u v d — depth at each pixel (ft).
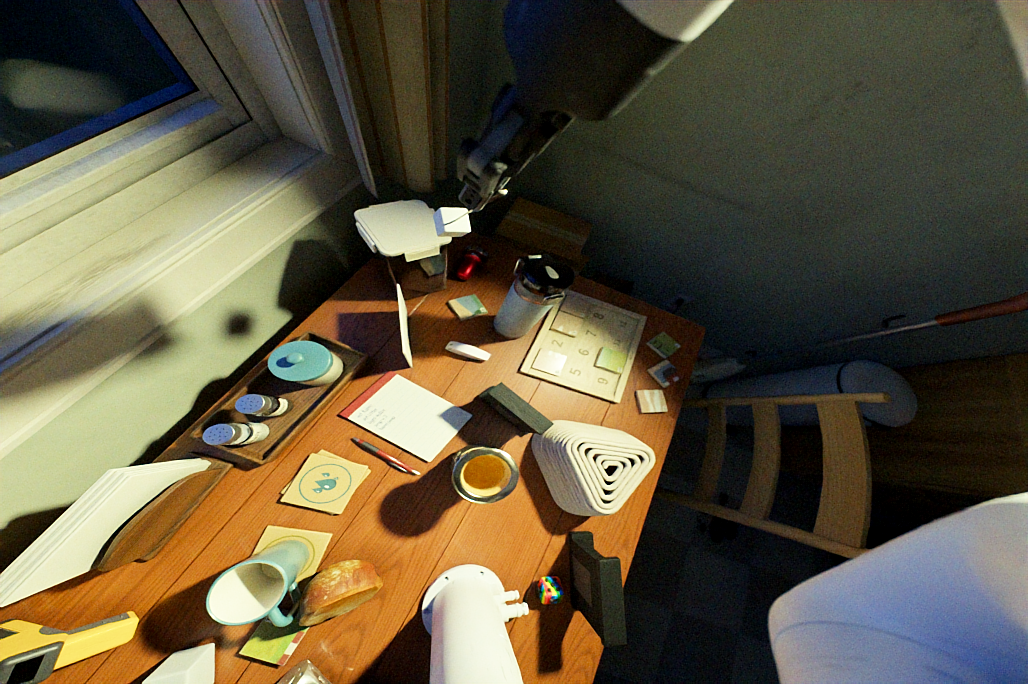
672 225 3.148
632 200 3.038
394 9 0.979
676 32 0.383
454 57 2.042
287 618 1.213
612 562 1.427
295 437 1.639
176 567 1.387
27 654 1.040
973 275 2.597
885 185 2.225
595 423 2.037
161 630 1.307
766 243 2.976
